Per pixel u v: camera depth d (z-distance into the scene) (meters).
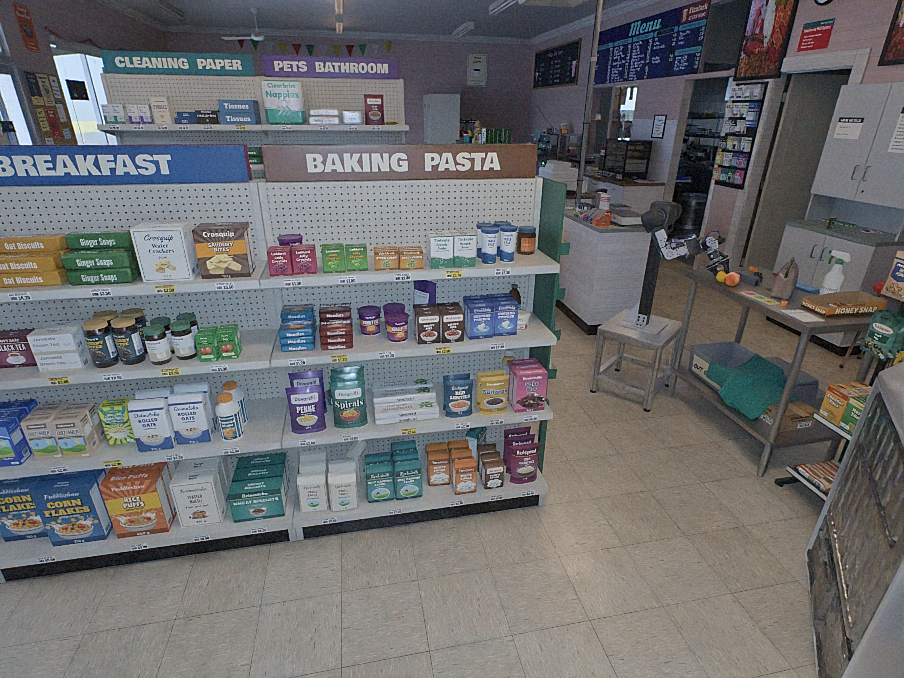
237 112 3.319
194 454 1.931
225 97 3.474
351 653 1.743
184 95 3.422
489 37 10.187
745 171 5.154
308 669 1.692
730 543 2.204
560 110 9.439
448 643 1.779
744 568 2.083
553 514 2.355
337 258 1.850
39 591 1.957
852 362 3.831
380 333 2.114
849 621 1.522
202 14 8.085
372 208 2.036
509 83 10.688
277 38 9.549
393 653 1.744
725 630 1.832
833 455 2.647
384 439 2.504
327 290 2.137
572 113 8.958
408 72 10.223
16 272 1.672
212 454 1.947
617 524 2.301
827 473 2.378
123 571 2.045
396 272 1.885
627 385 3.197
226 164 1.862
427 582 2.009
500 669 1.697
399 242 2.114
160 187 1.854
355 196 2.004
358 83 3.600
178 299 2.030
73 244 1.710
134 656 1.727
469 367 2.431
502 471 2.275
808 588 1.947
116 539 2.017
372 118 3.522
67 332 1.741
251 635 1.800
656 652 1.755
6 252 1.702
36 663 1.703
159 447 1.920
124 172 1.808
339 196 1.991
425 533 2.242
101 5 6.812
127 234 1.734
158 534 2.043
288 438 2.006
